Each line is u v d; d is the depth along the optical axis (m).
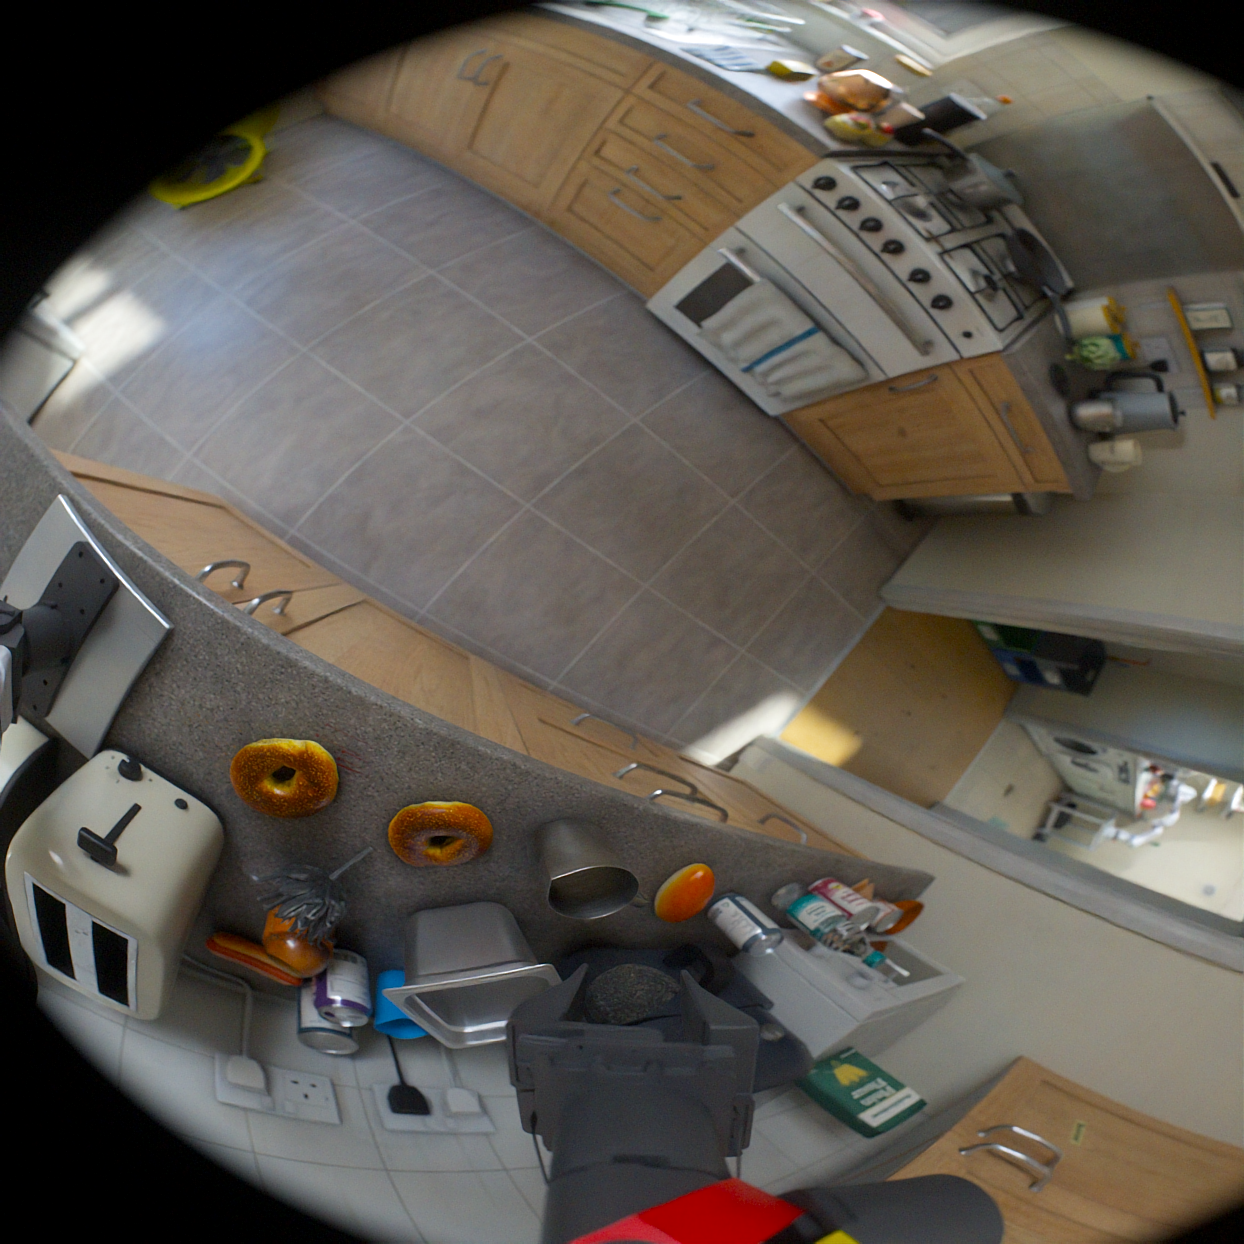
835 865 0.733
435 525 0.991
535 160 0.443
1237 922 1.163
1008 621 1.518
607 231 0.730
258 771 0.240
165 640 0.192
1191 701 2.105
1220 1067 0.259
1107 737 2.322
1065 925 0.740
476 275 0.766
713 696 1.598
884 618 1.978
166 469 0.493
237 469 0.632
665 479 1.303
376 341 0.715
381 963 0.330
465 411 0.934
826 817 1.337
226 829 0.234
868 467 1.416
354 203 0.391
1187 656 2.054
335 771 0.293
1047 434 0.858
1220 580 1.002
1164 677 2.309
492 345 0.896
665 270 0.847
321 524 0.818
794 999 0.531
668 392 1.218
